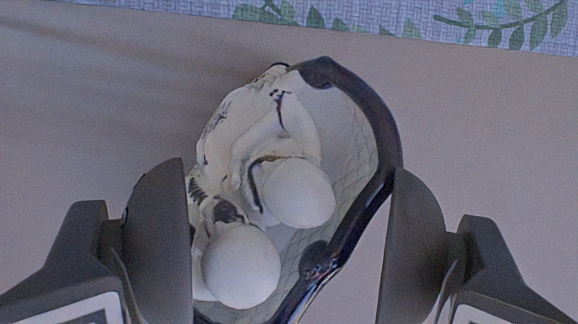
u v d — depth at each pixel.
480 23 0.194
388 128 0.110
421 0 0.187
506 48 0.198
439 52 0.195
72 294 0.058
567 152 0.215
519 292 0.064
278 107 0.119
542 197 0.216
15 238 0.173
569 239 0.223
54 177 0.172
